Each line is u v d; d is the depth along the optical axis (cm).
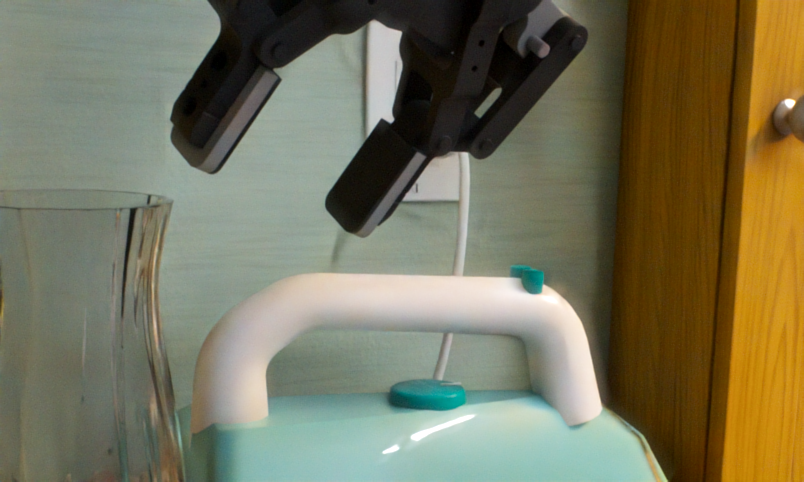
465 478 63.5
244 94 36.5
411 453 62.2
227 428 59.1
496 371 88.1
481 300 64.9
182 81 73.5
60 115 70.6
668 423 86.0
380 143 42.7
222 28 36.4
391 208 43.4
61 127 70.7
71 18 69.9
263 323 60.1
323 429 60.7
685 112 82.3
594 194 89.3
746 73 76.7
